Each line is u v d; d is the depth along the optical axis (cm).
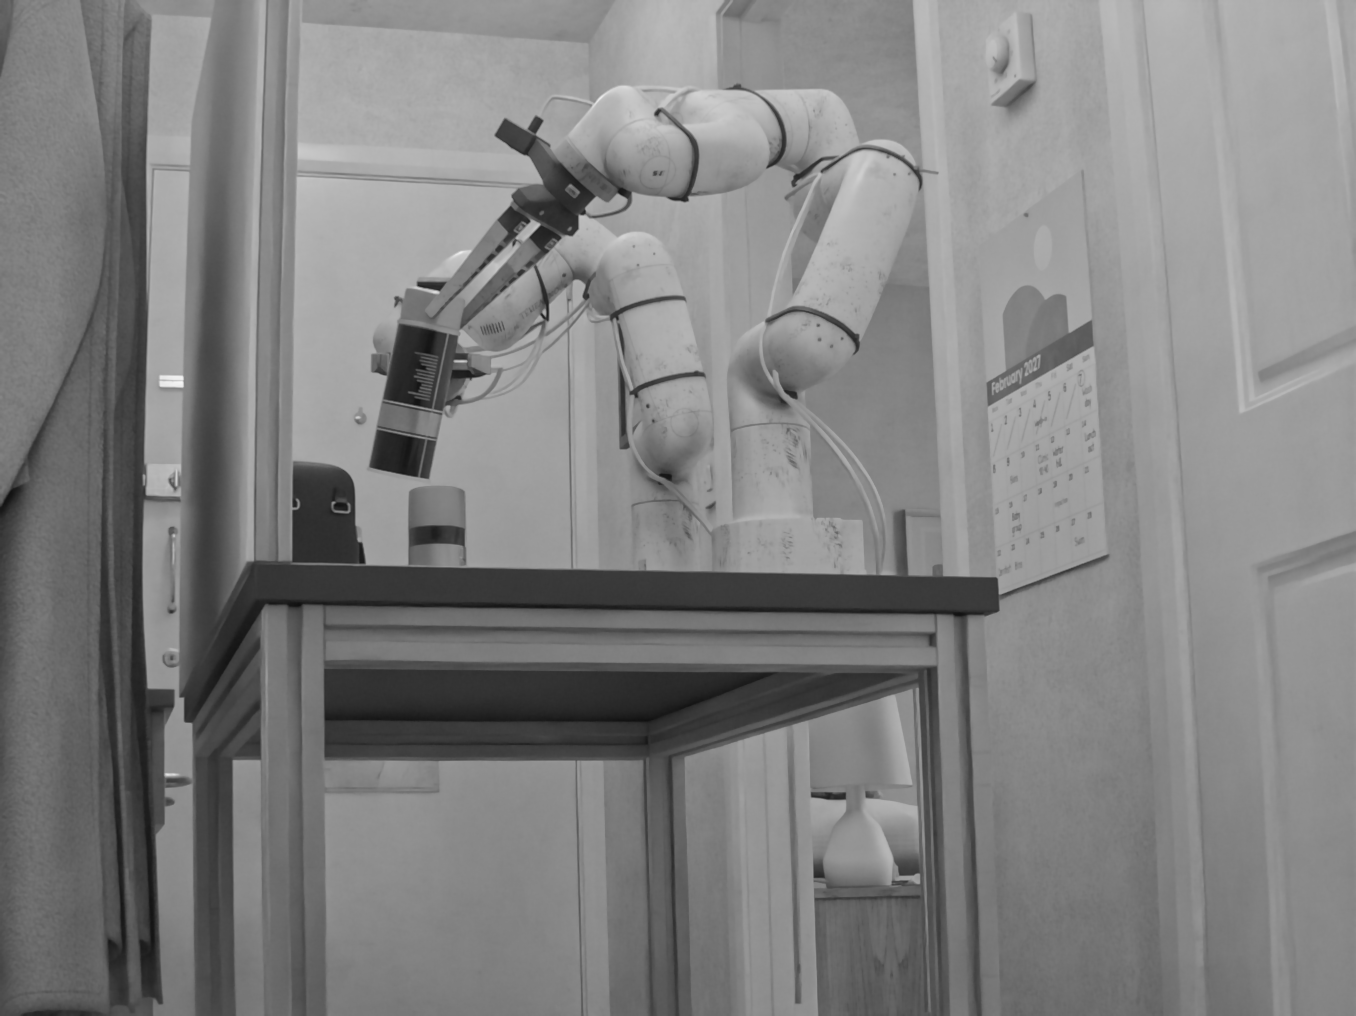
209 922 254.7
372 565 172.1
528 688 234.8
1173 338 213.6
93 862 184.8
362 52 442.1
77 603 189.0
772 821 342.6
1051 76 240.7
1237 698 200.6
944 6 270.7
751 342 216.4
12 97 189.7
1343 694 183.9
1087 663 230.6
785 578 182.1
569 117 453.1
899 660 184.9
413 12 437.1
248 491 170.0
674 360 246.4
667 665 179.2
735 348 220.2
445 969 417.1
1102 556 227.5
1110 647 225.6
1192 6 209.6
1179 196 212.5
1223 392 204.1
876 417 632.4
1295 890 190.3
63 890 180.0
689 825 372.8
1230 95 204.9
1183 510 211.4
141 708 219.3
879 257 213.4
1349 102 184.9
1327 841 185.6
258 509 170.1
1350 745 182.6
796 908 253.0
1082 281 232.4
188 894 405.0
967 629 187.3
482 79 448.8
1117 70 222.1
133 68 226.9
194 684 242.4
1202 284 208.1
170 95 428.7
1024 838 244.6
